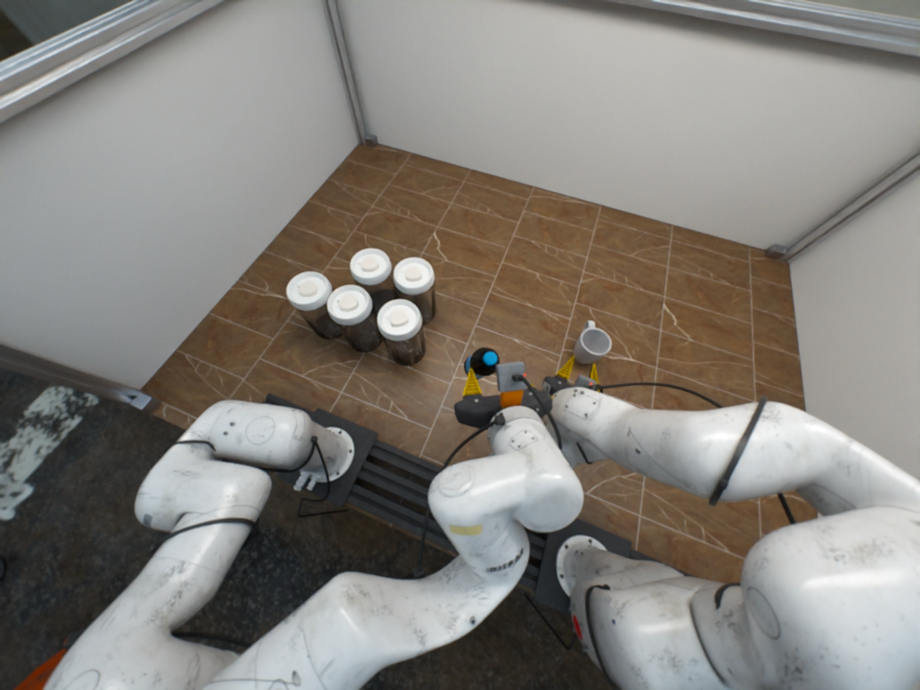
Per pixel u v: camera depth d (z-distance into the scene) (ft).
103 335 2.490
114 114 2.126
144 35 2.038
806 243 3.488
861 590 0.626
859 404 2.543
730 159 3.217
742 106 2.857
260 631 3.941
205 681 1.022
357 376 3.000
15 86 1.652
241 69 2.775
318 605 0.918
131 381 2.799
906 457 2.163
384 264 2.858
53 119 1.890
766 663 0.729
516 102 3.504
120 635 0.968
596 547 2.161
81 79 1.939
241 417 1.653
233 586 4.136
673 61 2.780
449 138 4.146
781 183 3.226
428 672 3.806
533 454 1.077
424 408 2.877
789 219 3.470
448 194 4.160
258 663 0.849
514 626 4.016
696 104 2.961
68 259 2.156
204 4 2.273
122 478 4.678
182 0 2.153
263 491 1.495
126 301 2.557
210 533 1.274
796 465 0.917
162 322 2.876
